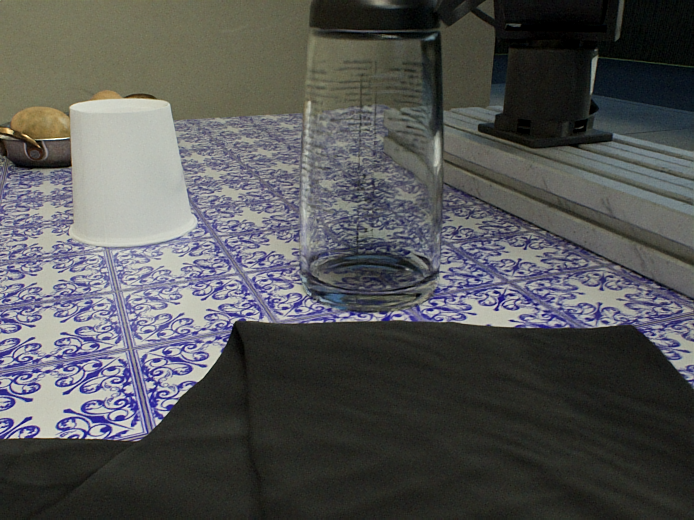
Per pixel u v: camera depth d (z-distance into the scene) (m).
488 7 2.214
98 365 0.266
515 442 0.213
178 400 0.241
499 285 0.342
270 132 0.725
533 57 0.460
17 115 0.567
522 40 0.482
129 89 1.869
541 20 0.448
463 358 0.258
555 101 0.464
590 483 0.195
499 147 0.465
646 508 0.187
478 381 0.247
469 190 0.496
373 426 0.221
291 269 0.361
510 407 0.232
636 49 13.175
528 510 0.183
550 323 0.303
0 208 0.459
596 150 0.461
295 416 0.226
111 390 0.249
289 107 2.065
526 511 0.182
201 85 1.940
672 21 12.348
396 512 0.181
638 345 0.269
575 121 0.475
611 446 0.213
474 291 0.335
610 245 0.371
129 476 0.196
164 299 0.324
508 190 0.453
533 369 0.254
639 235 0.360
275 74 2.013
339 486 0.191
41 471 0.203
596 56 0.467
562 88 0.461
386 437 0.214
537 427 0.221
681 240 0.327
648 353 0.265
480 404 0.234
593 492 0.192
